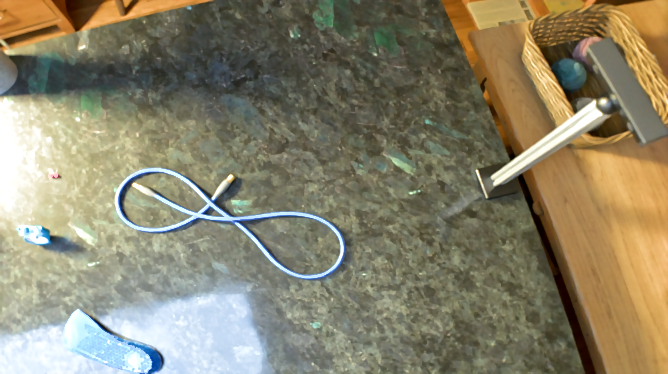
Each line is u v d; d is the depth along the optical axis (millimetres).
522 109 987
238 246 840
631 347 887
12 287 823
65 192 859
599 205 945
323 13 934
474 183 863
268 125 885
